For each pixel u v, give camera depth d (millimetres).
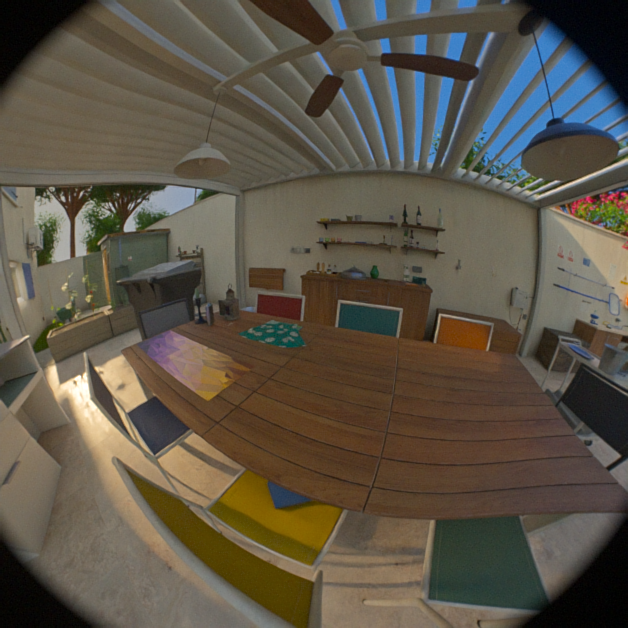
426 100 617
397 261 2679
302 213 3095
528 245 1503
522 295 1672
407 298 2321
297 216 3147
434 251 2233
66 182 583
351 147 1895
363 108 994
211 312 1265
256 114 1112
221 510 393
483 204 1773
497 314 2093
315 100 696
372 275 2741
